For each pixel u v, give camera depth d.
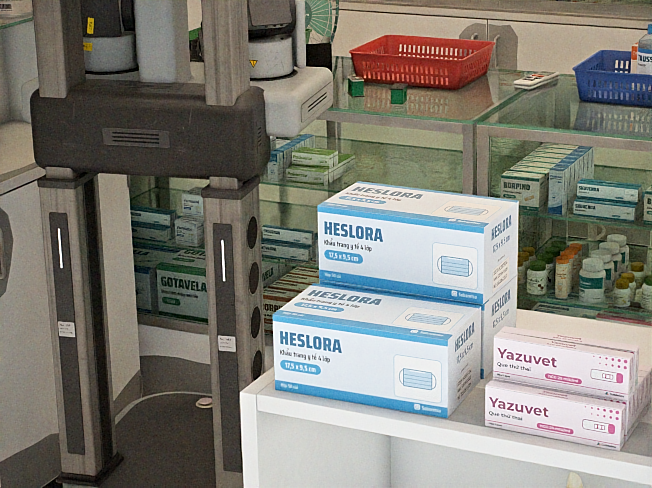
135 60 3.296
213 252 3.076
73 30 3.087
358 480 1.835
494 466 1.856
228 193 3.025
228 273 3.078
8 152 3.658
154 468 3.386
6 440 3.548
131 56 3.285
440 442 1.489
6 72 3.928
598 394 1.446
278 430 1.625
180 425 3.592
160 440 3.519
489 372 1.606
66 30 3.057
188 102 3.010
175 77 3.132
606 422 1.427
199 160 3.034
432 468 1.896
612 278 3.635
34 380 3.618
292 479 1.670
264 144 3.081
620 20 5.111
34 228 3.546
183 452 3.458
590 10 5.234
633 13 5.169
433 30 5.416
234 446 3.197
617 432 1.425
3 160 3.591
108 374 3.346
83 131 3.083
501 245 1.592
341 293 1.604
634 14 5.151
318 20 4.624
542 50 5.262
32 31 3.855
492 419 1.481
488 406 1.479
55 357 3.252
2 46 3.901
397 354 1.506
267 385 1.590
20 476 3.614
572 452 1.430
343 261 1.625
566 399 1.440
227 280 3.084
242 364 3.135
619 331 1.709
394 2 5.510
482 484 1.871
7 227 3.455
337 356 1.535
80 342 3.224
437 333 1.494
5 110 3.943
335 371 1.541
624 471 1.412
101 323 3.291
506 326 1.502
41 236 3.574
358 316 1.541
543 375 1.467
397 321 1.526
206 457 3.432
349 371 1.534
